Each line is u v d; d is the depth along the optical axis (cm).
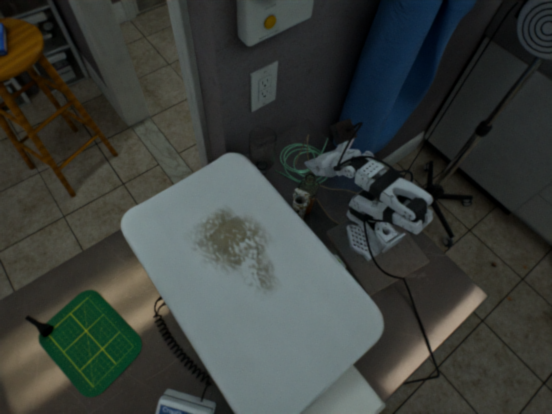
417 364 75.0
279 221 80.6
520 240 191.6
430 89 162.1
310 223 89.1
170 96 228.2
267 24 66.0
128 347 73.8
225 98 80.1
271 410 63.5
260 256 77.4
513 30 143.5
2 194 190.6
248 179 85.1
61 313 76.3
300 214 83.3
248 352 68.3
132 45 248.6
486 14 140.6
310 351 68.9
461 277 84.3
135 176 199.5
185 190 83.9
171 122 218.4
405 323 78.8
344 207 91.7
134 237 76.3
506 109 162.0
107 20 163.7
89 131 212.5
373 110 105.4
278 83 88.4
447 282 83.6
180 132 215.2
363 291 72.7
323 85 102.2
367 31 96.7
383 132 129.4
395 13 80.4
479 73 163.4
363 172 71.7
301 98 99.8
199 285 73.8
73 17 177.5
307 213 89.2
